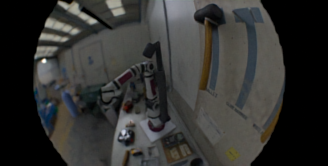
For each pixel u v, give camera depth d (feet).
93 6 7.784
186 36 1.318
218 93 0.764
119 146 1.449
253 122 0.222
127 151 1.281
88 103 5.751
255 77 0.277
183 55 1.613
